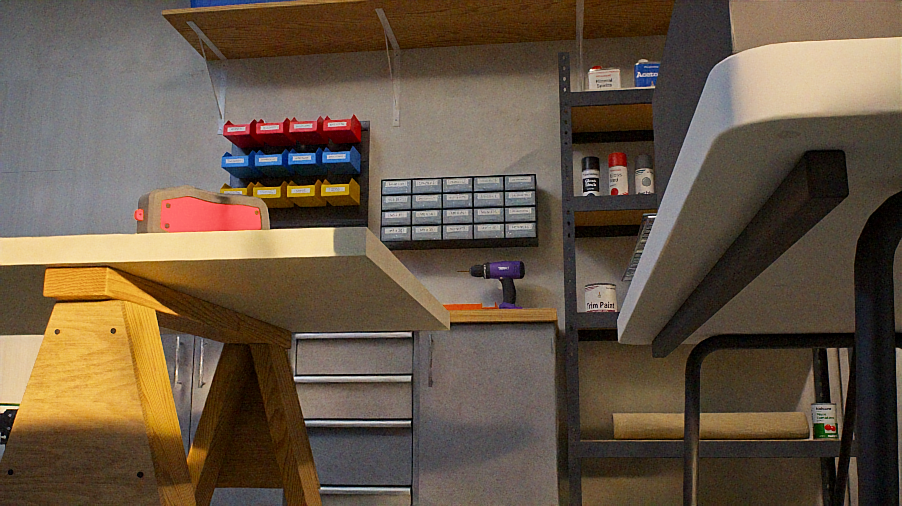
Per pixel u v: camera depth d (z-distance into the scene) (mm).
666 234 793
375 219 3437
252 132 3420
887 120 492
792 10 515
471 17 3292
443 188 3290
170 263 1131
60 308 1177
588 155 3375
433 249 3383
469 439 2756
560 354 3241
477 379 2790
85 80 3732
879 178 602
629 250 3283
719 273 867
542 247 3328
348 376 2850
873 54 488
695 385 1496
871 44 490
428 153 3462
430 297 1572
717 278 879
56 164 3671
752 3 519
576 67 3451
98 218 3596
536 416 2743
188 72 3673
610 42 3453
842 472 1297
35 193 3658
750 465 3077
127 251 1121
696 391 1495
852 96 485
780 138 522
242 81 3631
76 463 1130
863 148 540
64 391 1152
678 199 701
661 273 951
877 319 582
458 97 3491
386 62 3562
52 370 1161
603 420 3174
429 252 3383
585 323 2846
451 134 3465
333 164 3343
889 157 557
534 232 3340
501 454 2734
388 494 2756
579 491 2744
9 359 3527
